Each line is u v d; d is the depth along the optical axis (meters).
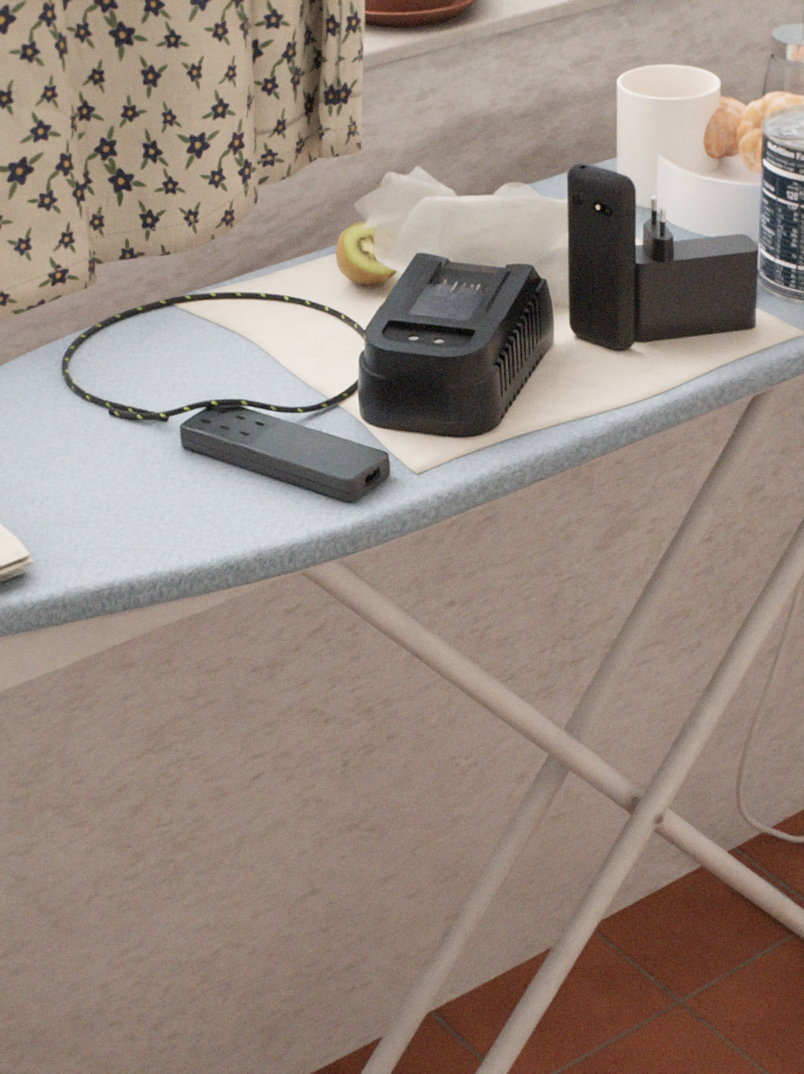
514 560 1.860
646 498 1.929
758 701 2.170
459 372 1.219
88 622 1.188
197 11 0.845
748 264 1.319
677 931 2.151
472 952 2.067
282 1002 1.931
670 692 2.074
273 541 1.151
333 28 0.898
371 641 1.798
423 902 1.988
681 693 2.085
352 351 1.343
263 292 1.426
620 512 1.916
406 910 1.979
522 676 1.932
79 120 0.862
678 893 2.202
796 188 1.336
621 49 1.679
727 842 2.248
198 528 1.166
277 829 1.828
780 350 1.320
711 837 2.226
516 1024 1.646
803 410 2.011
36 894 1.695
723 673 1.608
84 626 1.188
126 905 1.760
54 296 0.874
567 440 1.235
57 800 1.666
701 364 1.306
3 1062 1.753
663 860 2.191
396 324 1.252
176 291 1.527
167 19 0.843
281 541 1.151
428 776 1.915
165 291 1.522
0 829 1.643
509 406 1.267
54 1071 1.794
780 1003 2.050
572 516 1.880
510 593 1.875
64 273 0.872
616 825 2.116
